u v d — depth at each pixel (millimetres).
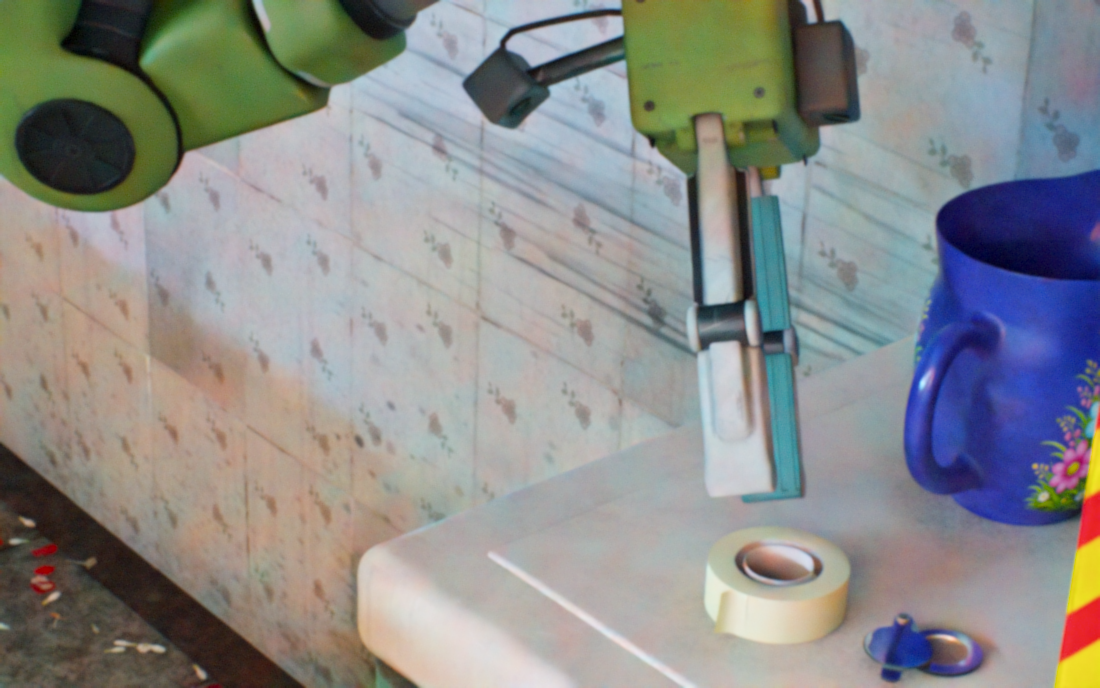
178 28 1044
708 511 1018
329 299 1931
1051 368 962
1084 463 985
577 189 1652
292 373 2006
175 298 2125
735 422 910
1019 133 1339
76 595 2252
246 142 1963
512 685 924
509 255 1732
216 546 2190
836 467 1055
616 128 1603
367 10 1033
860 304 1472
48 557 2308
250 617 2180
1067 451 978
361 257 1878
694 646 929
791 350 989
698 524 1009
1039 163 1333
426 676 970
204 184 2033
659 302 1619
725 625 935
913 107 1395
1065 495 996
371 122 1819
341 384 1952
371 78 1803
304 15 1032
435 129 1759
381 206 1839
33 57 1044
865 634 940
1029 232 1034
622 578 970
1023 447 978
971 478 992
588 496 1031
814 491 1036
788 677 912
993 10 1328
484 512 1016
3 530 2348
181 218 2079
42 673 2137
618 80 1589
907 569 983
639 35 929
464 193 1753
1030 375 964
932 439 1009
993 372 969
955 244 1019
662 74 925
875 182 1435
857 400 1112
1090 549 800
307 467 2029
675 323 1612
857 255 1463
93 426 2318
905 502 1030
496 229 1735
